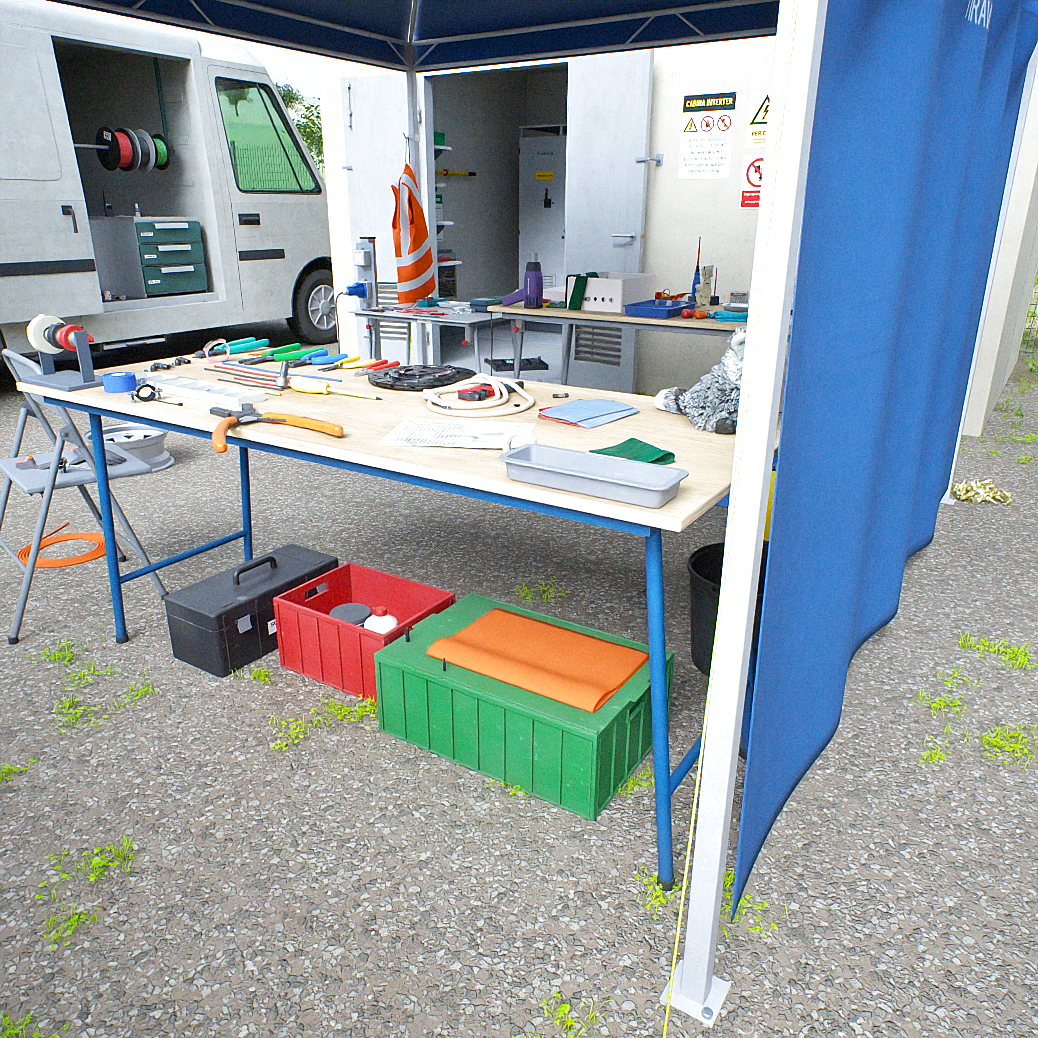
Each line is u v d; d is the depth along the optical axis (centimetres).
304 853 167.2
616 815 177.8
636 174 519.3
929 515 292.8
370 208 643.5
